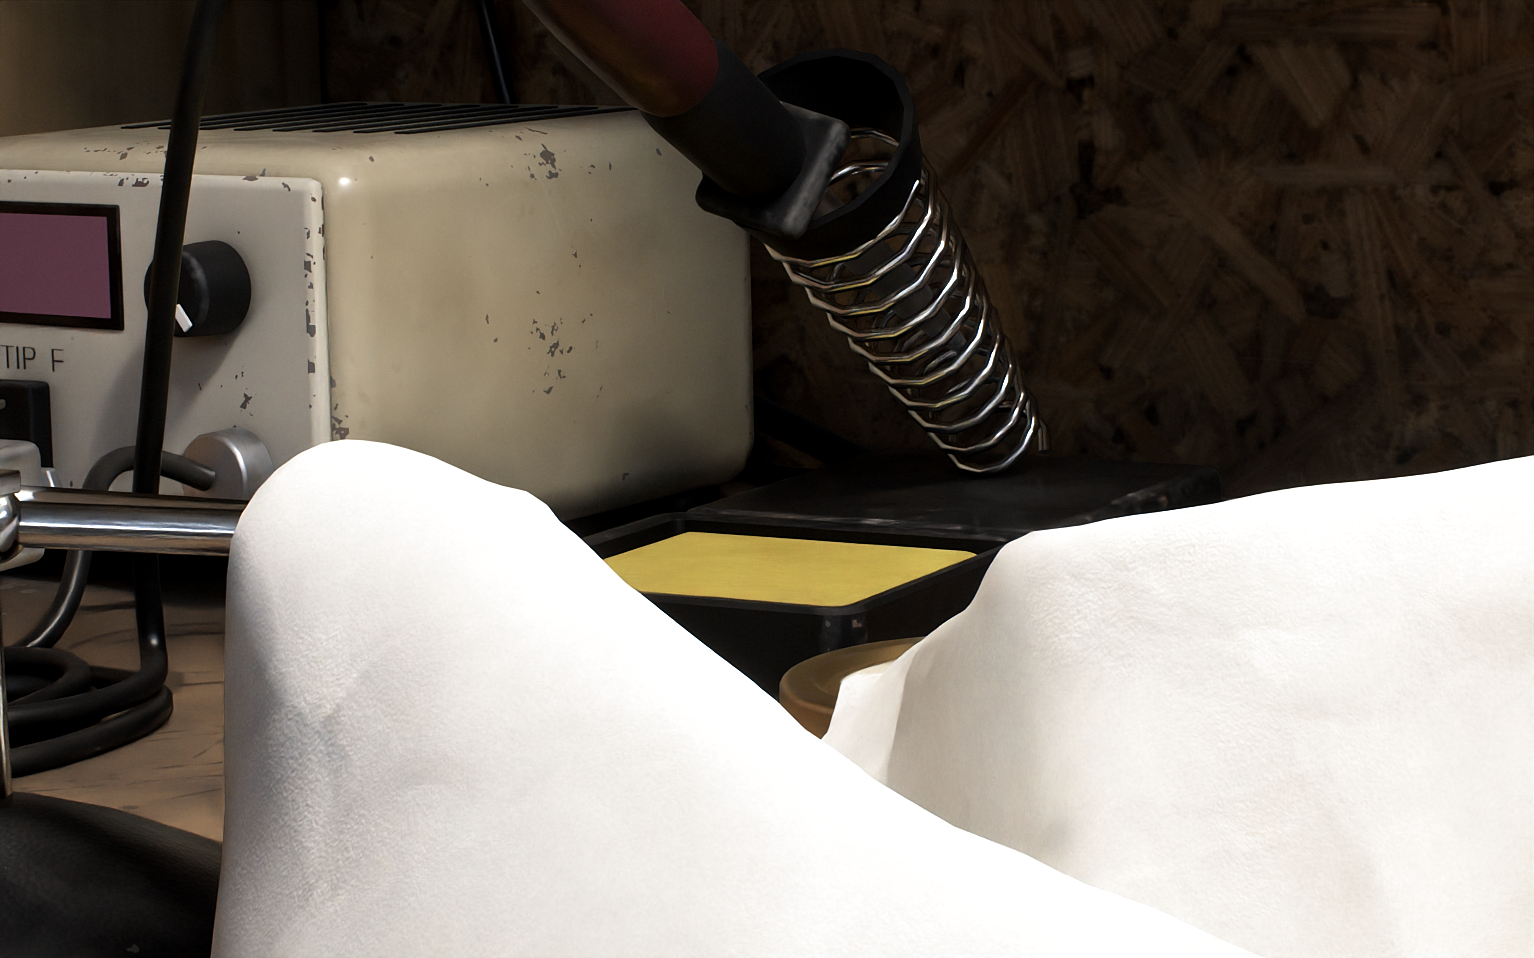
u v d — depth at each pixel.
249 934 0.422
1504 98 0.793
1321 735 0.438
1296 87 0.817
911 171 0.697
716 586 0.673
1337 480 0.826
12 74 0.850
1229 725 0.441
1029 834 0.460
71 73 0.868
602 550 0.715
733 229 0.817
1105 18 0.839
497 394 0.757
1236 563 0.447
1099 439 0.854
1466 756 0.435
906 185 0.698
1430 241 0.806
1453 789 0.434
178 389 0.742
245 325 0.730
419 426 0.738
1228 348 0.835
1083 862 0.447
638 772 0.393
